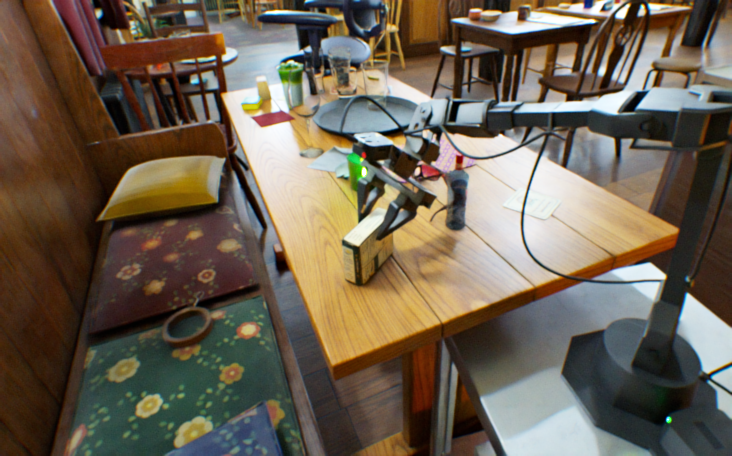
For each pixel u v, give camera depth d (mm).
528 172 1008
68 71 1392
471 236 801
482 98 3811
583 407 616
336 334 613
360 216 713
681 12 2986
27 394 771
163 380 851
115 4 2514
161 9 2864
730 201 1131
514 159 1071
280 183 1019
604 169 2557
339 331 617
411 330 613
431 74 4589
